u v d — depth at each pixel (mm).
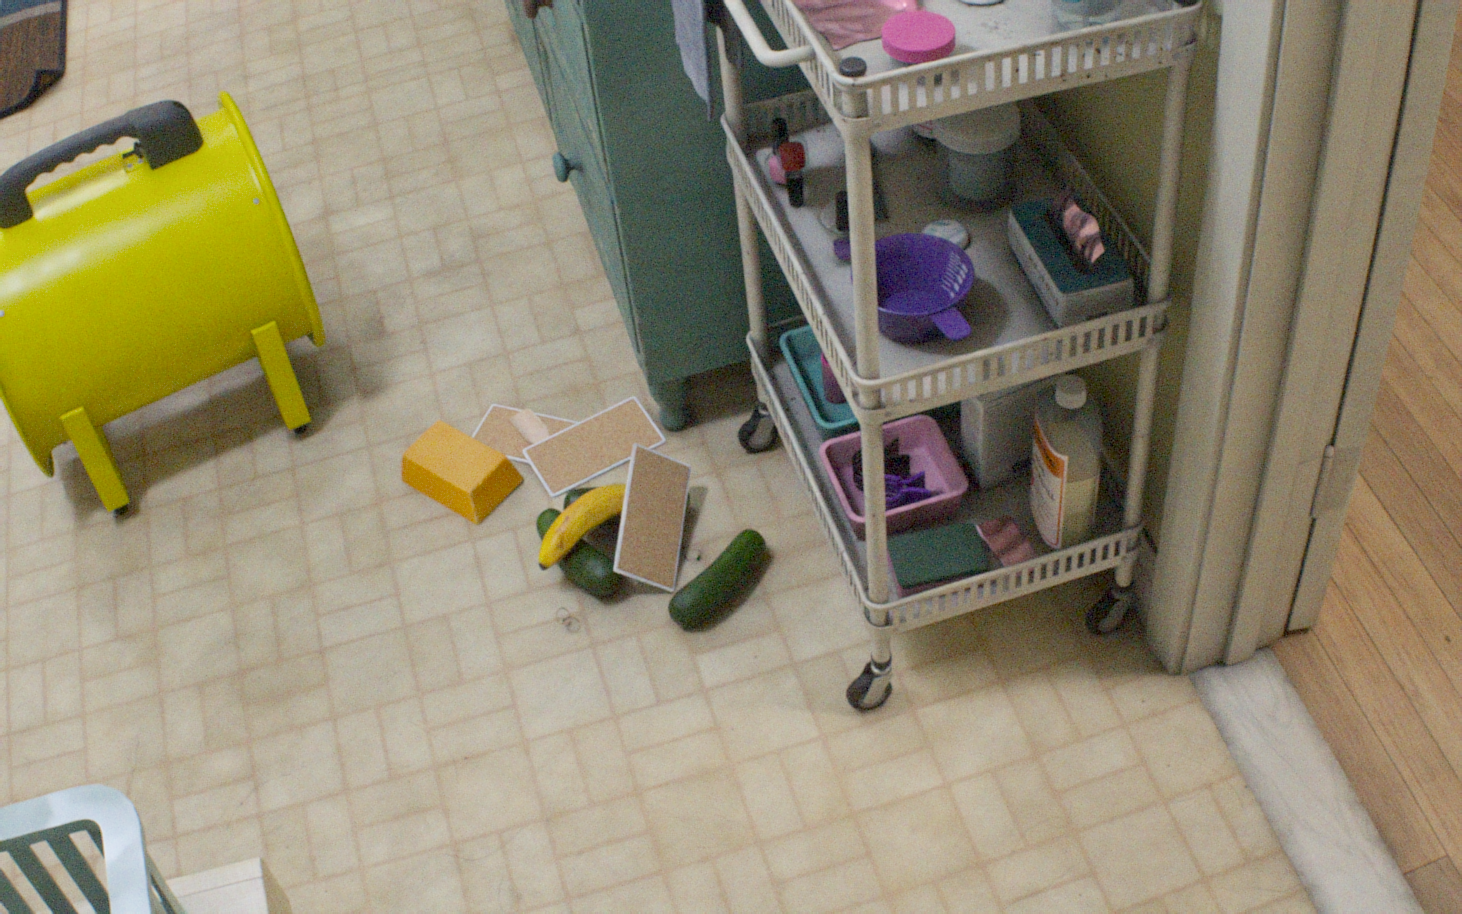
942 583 1716
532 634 1914
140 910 552
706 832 1719
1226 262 1392
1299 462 1586
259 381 2244
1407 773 1679
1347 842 1628
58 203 1917
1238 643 1764
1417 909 1568
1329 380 1510
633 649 1888
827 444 1828
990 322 1551
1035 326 1543
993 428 1757
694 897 1668
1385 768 1687
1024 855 1667
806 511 2004
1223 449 1535
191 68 2819
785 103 1746
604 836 1725
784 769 1764
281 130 2651
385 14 2866
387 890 1698
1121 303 1520
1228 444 1530
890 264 1571
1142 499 1687
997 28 1336
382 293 2345
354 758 1815
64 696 1901
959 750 1760
